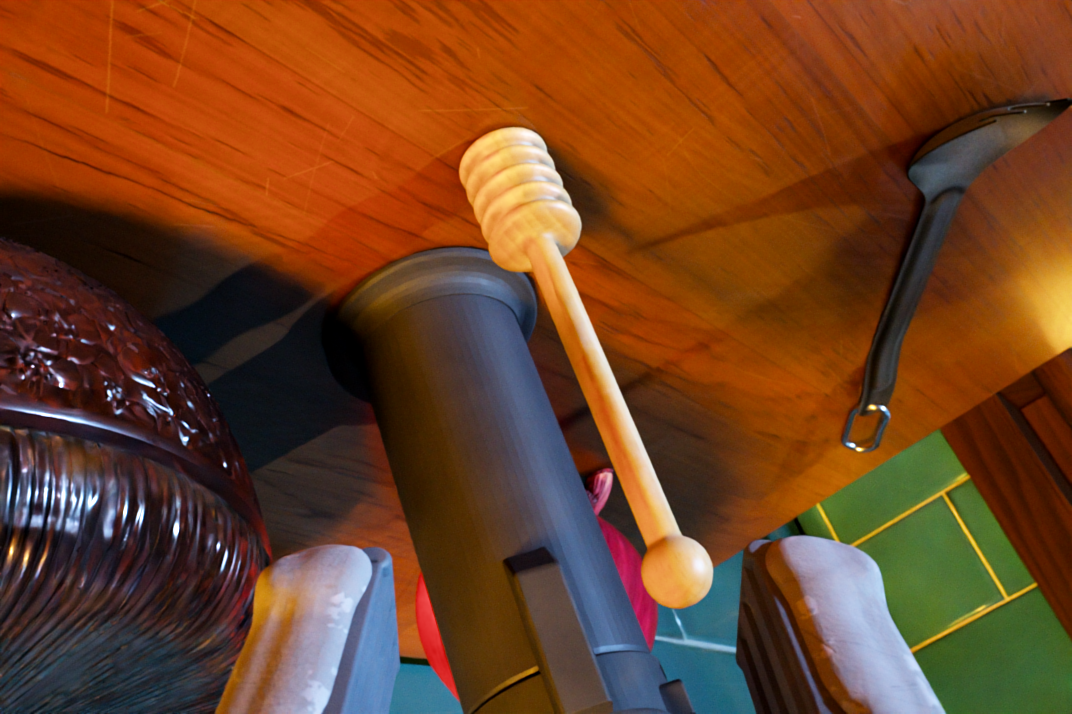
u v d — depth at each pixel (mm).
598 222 275
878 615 105
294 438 308
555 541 229
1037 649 857
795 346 359
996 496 904
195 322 256
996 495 904
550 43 224
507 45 221
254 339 268
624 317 313
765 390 377
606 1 220
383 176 238
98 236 226
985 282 366
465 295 265
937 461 942
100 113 203
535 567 215
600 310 306
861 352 377
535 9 216
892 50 259
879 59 260
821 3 240
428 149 236
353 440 318
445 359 253
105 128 206
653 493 196
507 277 274
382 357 261
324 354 282
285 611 105
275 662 98
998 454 911
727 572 810
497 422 244
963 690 882
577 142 250
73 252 227
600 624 220
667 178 270
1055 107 279
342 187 237
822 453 436
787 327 347
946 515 926
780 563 111
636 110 247
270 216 237
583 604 221
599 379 209
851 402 407
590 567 229
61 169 210
